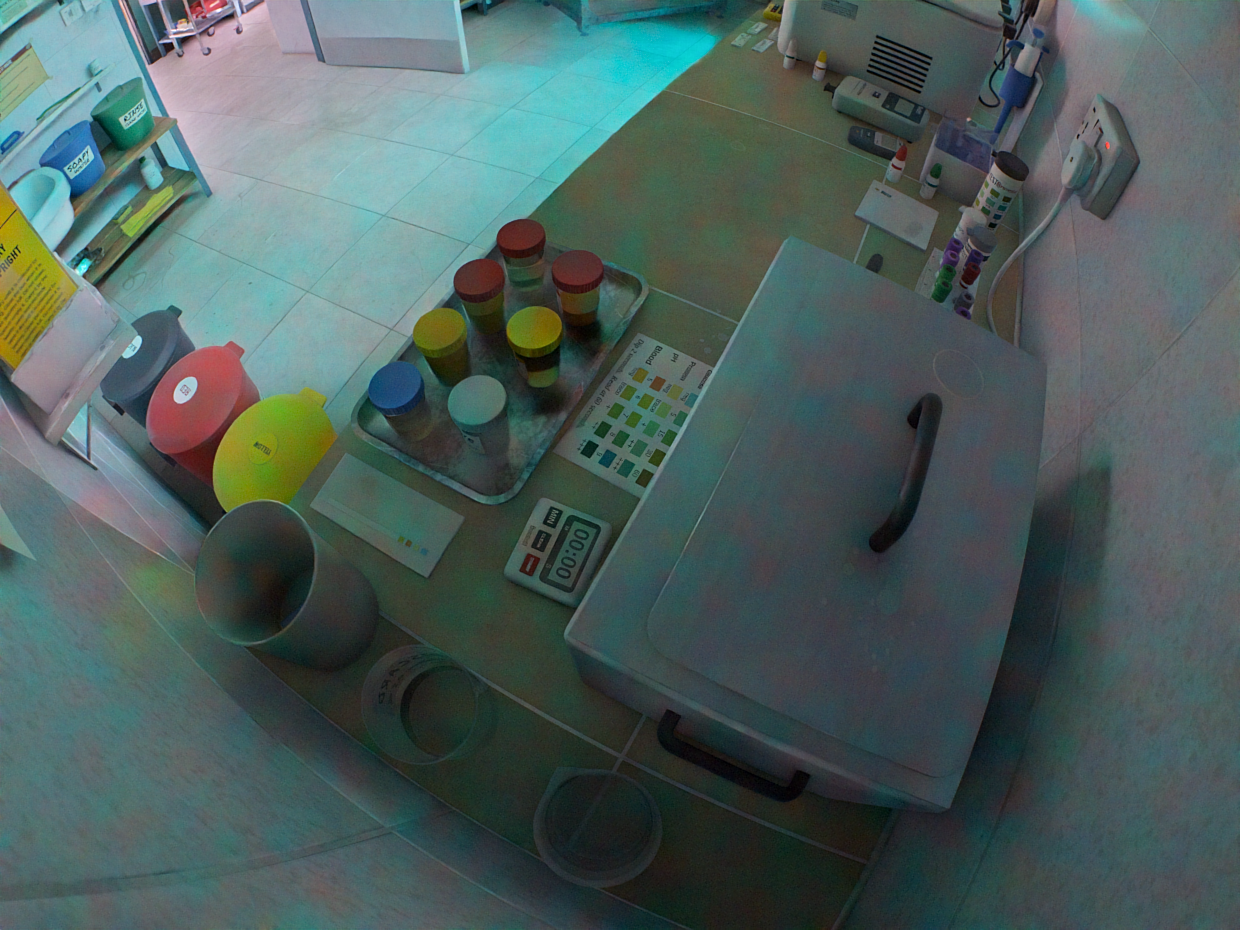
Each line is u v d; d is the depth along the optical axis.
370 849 0.221
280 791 0.217
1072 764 0.219
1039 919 0.167
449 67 2.428
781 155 0.724
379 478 0.504
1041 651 0.310
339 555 0.412
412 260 1.835
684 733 0.390
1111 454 0.314
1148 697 0.186
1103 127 0.376
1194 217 0.245
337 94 2.446
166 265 1.913
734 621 0.262
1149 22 0.302
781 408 0.312
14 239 0.347
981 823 0.269
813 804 0.385
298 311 1.751
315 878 0.160
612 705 0.424
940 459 0.299
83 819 0.091
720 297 0.600
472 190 1.996
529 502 0.498
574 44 2.584
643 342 0.571
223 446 1.065
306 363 1.653
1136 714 0.189
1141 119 0.335
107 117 1.462
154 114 1.878
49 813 0.080
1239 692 0.126
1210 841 0.101
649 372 0.555
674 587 0.270
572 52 2.534
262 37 3.072
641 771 0.401
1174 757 0.148
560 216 0.658
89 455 0.575
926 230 0.656
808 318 0.341
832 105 0.789
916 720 0.237
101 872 0.079
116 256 1.796
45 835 0.072
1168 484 0.235
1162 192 0.295
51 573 0.215
